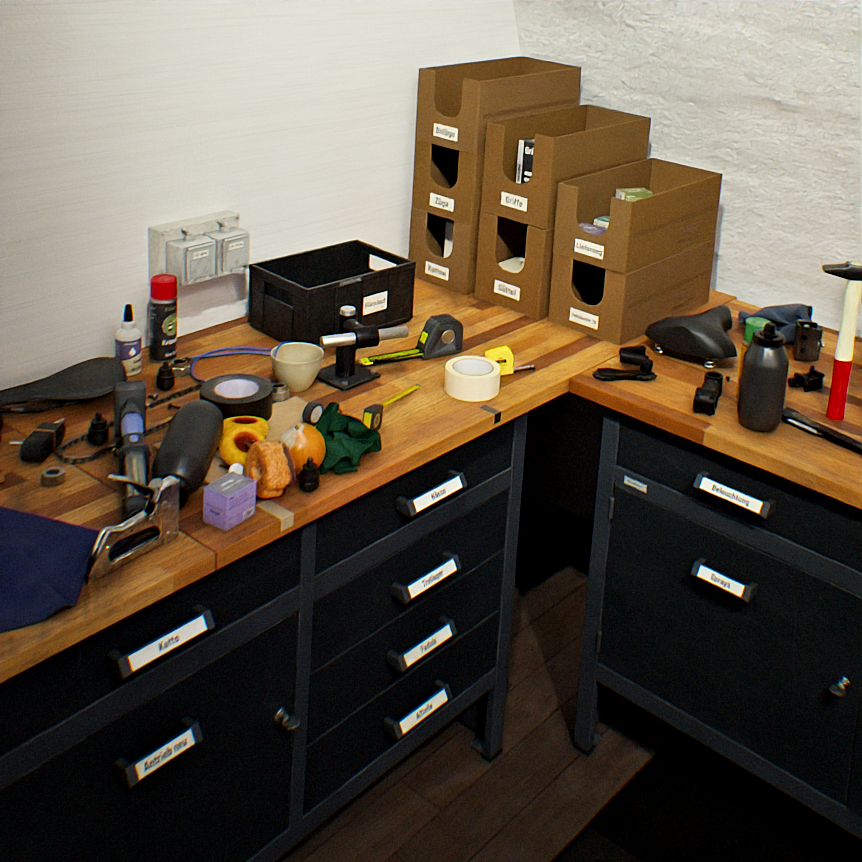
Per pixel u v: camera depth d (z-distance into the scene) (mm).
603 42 3023
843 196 2763
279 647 1942
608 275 2587
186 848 1875
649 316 2680
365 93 2797
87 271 2309
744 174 2928
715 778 2546
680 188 2672
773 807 2486
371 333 2220
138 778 1710
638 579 2420
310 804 2093
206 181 2487
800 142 2775
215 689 1847
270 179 2622
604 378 2405
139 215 2375
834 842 2416
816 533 2149
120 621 1671
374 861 2284
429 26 2925
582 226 2673
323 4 2637
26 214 2185
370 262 2935
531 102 2871
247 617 1867
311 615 1985
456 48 3022
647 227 2590
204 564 1727
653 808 2454
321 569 1982
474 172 2761
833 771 2206
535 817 2408
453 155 2988
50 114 2179
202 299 2543
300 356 2318
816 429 2240
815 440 2224
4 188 2141
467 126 2748
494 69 3039
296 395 2251
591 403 3400
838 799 2208
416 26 2888
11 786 1593
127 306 2268
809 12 2593
